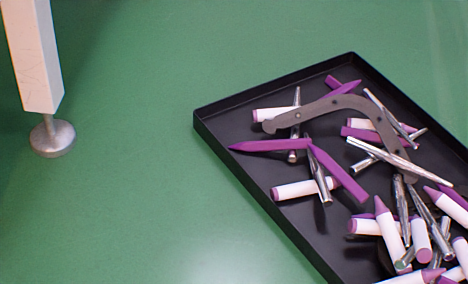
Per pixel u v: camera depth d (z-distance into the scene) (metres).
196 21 0.935
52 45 0.632
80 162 0.719
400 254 0.591
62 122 0.745
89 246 0.636
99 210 0.671
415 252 0.564
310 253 0.627
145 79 0.831
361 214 0.641
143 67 0.849
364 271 0.624
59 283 0.600
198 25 0.927
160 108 0.792
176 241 0.649
